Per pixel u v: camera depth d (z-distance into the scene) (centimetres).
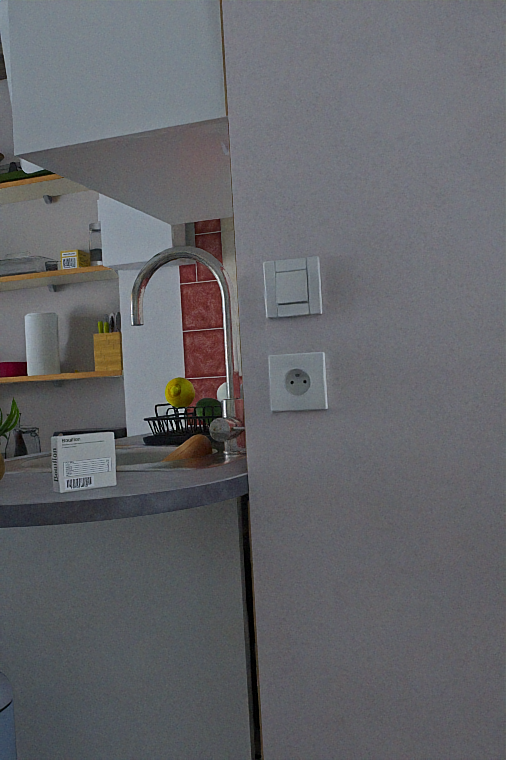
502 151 96.8
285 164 106.2
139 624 117.5
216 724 113.5
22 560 124.4
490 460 97.7
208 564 113.6
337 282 104.0
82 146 119.0
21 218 288.4
